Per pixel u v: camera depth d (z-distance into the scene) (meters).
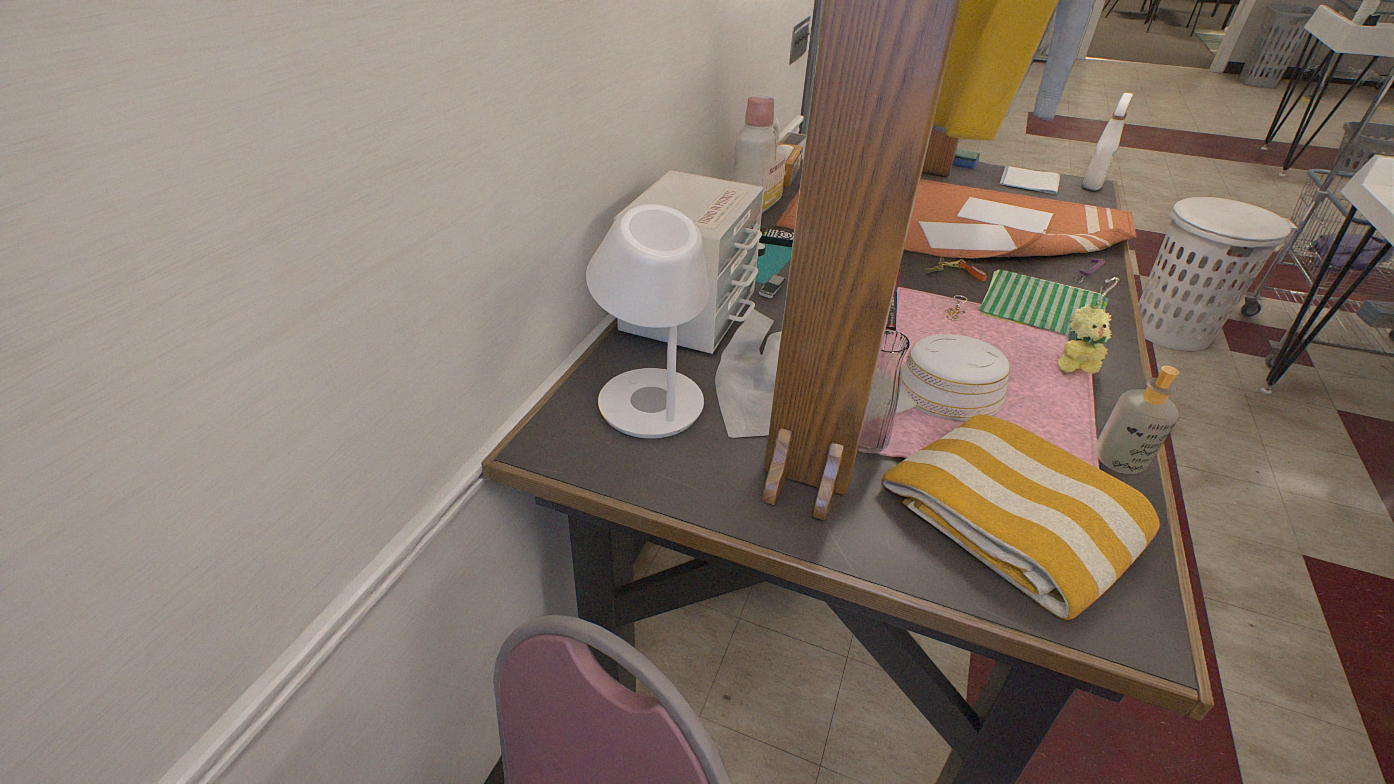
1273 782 1.726
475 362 1.131
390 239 0.893
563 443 1.221
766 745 1.747
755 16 1.970
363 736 1.107
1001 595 1.002
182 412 0.697
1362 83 6.643
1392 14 5.900
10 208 0.535
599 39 1.238
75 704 0.675
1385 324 3.033
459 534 1.214
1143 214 4.338
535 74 1.090
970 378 1.247
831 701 1.841
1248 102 6.265
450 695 1.327
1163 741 1.792
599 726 0.949
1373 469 2.604
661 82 1.513
